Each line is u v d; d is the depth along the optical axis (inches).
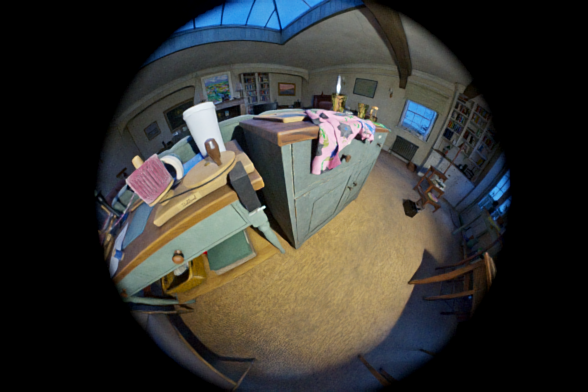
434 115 35.45
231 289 19.88
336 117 8.32
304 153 8.62
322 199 18.17
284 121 7.75
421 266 21.01
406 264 23.52
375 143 19.45
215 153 4.90
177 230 4.18
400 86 43.88
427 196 38.03
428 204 43.61
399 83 43.12
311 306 19.12
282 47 38.95
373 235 33.32
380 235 33.05
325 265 27.35
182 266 13.63
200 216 5.34
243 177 5.95
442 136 35.46
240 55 37.21
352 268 26.14
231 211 8.21
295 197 12.10
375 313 15.05
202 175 5.07
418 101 39.73
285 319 16.23
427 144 55.97
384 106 73.50
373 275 23.65
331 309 18.22
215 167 5.63
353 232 34.64
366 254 28.77
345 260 28.08
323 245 31.76
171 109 41.94
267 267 26.33
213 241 8.38
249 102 107.22
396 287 19.03
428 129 48.99
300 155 8.48
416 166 70.65
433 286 13.23
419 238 29.42
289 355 8.08
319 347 10.05
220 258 16.84
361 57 41.21
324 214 25.32
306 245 31.75
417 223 34.88
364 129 9.20
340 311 17.53
